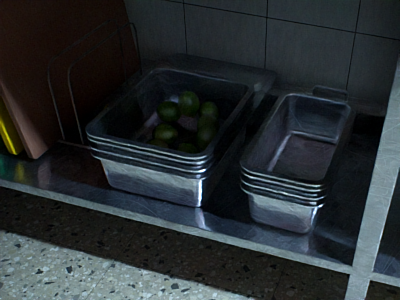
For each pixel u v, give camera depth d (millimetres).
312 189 937
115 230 1348
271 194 982
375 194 867
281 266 1287
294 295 1220
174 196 1075
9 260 1251
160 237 1338
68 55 1221
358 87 1492
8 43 1048
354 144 1305
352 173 1214
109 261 1267
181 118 1253
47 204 1407
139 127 1200
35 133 1154
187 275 1247
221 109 1249
